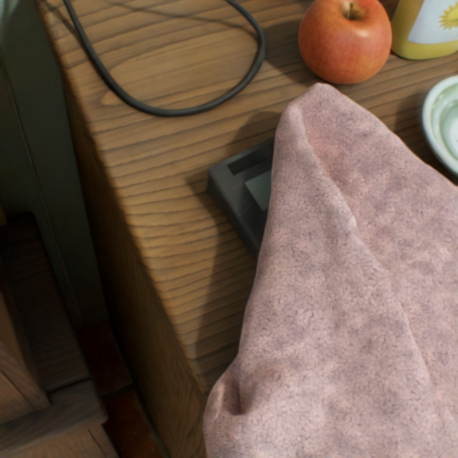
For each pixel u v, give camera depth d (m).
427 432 0.278
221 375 0.347
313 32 0.414
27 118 0.629
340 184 0.362
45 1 0.462
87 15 0.458
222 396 0.316
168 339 0.483
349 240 0.318
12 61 0.553
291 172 0.348
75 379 0.662
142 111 0.422
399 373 0.288
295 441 0.288
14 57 0.551
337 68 0.419
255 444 0.287
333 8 0.410
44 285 0.704
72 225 0.850
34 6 0.512
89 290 1.054
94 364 1.156
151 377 0.754
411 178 0.344
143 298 0.542
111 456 0.952
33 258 0.717
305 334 0.308
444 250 0.328
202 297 0.367
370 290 0.307
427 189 0.339
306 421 0.291
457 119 0.438
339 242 0.320
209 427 0.305
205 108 0.423
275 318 0.314
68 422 0.637
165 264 0.374
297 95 0.442
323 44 0.413
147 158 0.406
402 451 0.277
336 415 0.292
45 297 0.698
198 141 0.416
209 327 0.359
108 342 1.179
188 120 0.423
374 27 0.407
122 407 1.126
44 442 0.631
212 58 0.450
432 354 0.305
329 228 0.326
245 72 0.447
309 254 0.326
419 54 0.464
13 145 0.654
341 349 0.304
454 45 0.467
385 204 0.347
